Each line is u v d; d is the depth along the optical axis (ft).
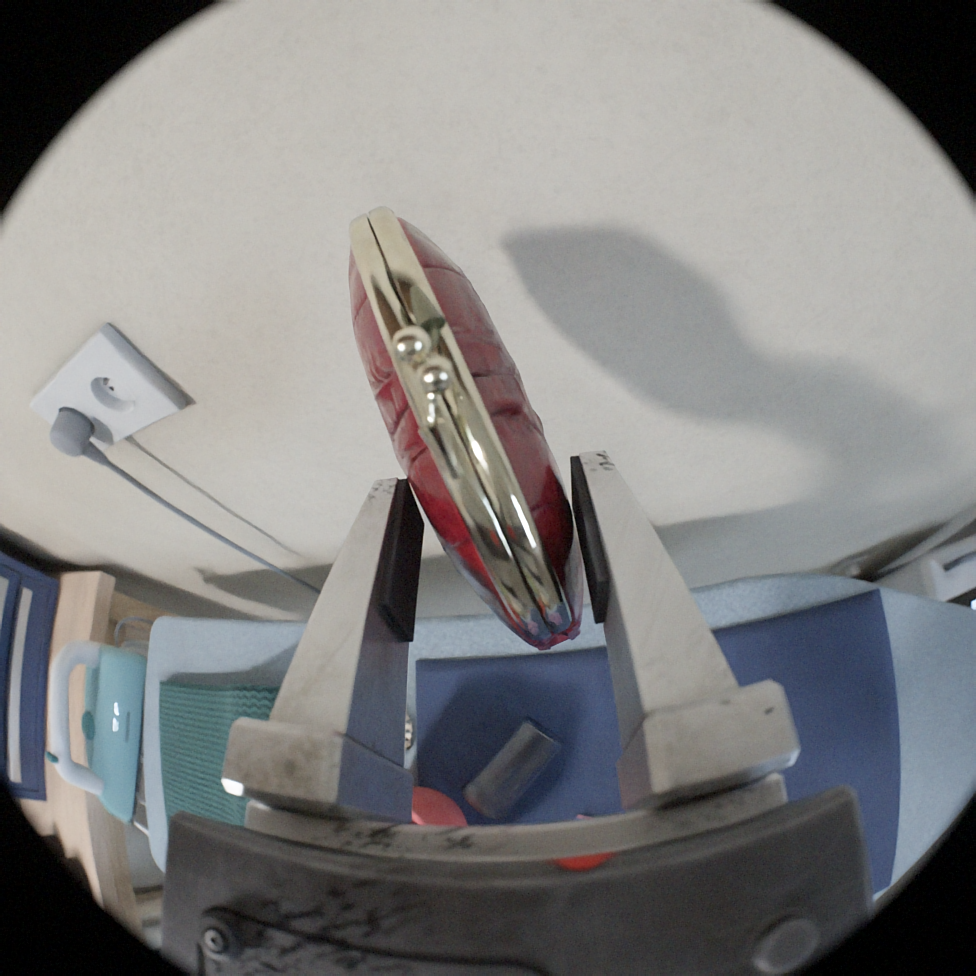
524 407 0.259
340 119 0.351
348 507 1.296
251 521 1.370
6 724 1.038
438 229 0.523
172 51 0.182
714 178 0.422
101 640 1.609
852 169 0.334
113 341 0.560
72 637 1.566
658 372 0.803
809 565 2.362
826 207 0.412
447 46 0.279
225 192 0.404
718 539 1.713
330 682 0.184
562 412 0.920
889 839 0.508
